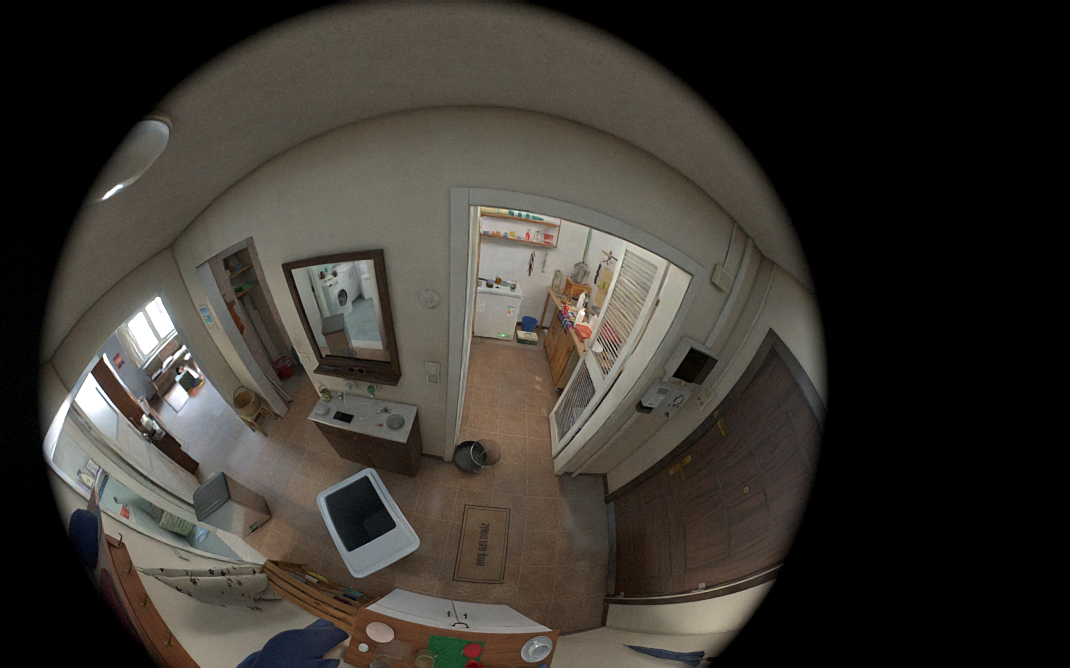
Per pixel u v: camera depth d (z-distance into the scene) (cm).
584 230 229.2
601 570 114.8
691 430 78.8
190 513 104.8
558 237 234.7
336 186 62.2
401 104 31.9
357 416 149.2
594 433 135.7
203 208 59.5
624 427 120.6
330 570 133.2
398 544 97.2
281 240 82.4
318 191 63.8
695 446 72.3
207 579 34.6
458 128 41.1
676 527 65.2
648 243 47.6
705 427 65.6
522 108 29.0
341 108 27.7
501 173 51.3
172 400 267.2
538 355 320.0
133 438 74.1
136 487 52.3
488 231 265.9
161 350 281.3
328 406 155.6
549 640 41.5
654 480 105.2
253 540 138.3
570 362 228.0
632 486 128.5
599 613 84.3
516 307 297.5
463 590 125.3
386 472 202.7
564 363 235.8
